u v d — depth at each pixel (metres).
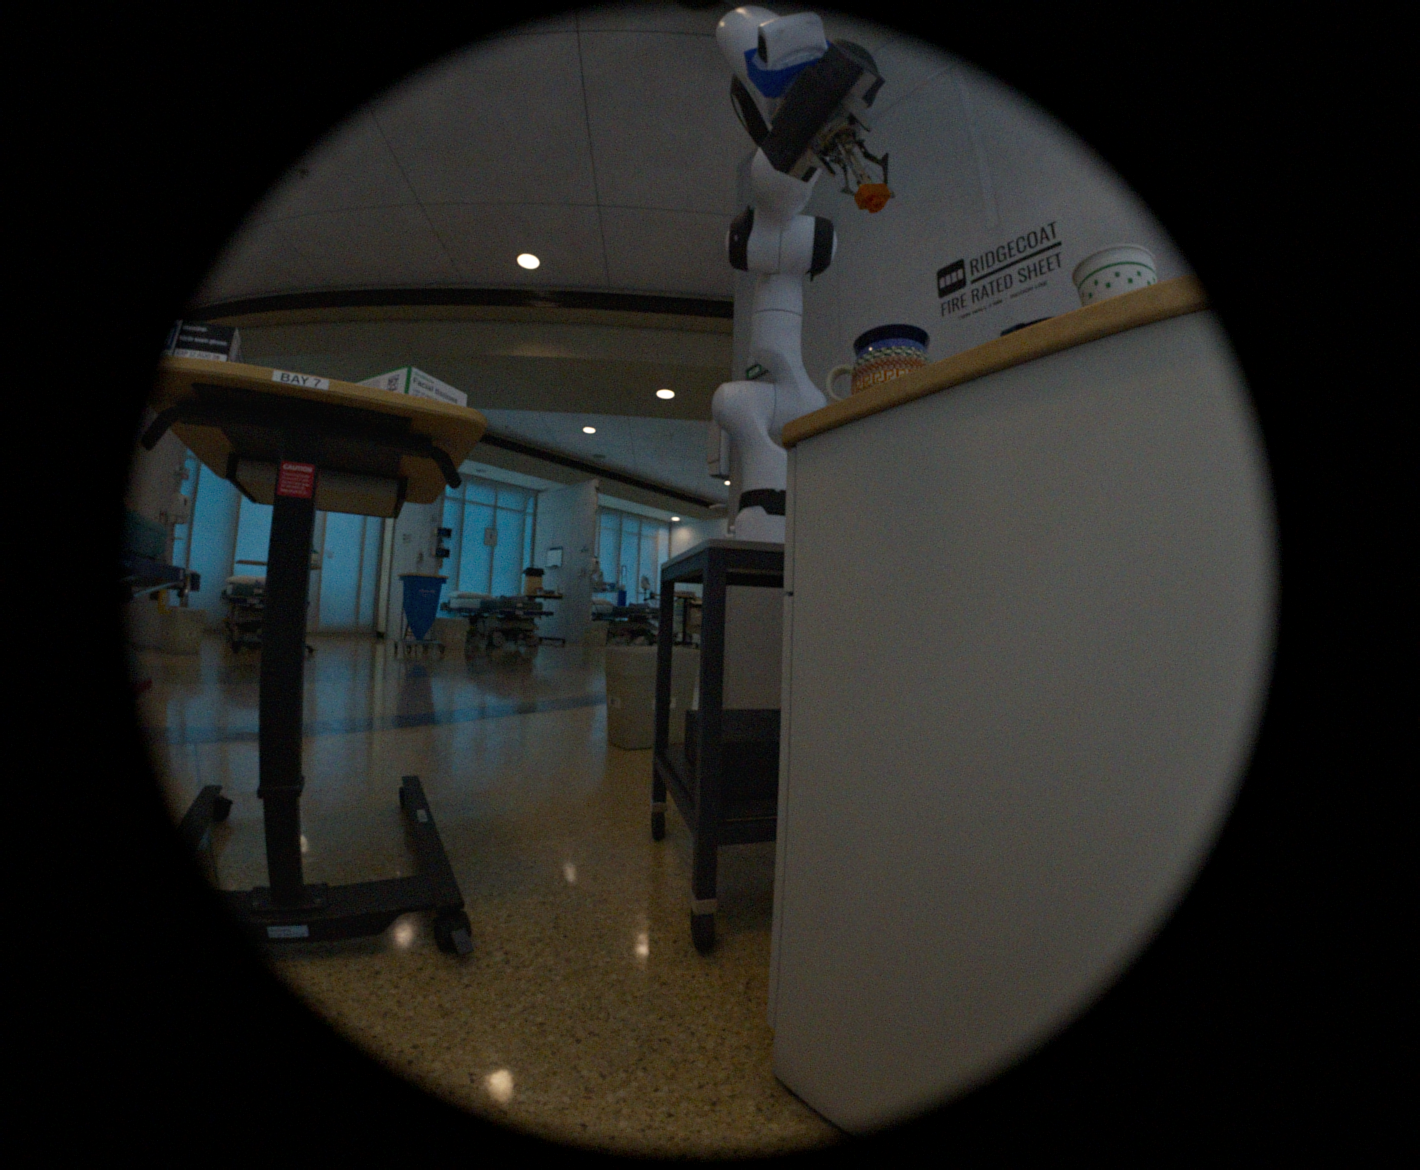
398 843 1.056
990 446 0.378
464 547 8.433
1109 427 0.307
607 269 4.019
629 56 2.193
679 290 4.290
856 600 0.479
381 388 0.710
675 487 11.132
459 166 2.899
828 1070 0.444
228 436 0.762
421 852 0.883
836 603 0.499
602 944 0.771
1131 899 0.267
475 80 2.261
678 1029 0.592
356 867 0.926
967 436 0.395
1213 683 0.248
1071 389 0.328
